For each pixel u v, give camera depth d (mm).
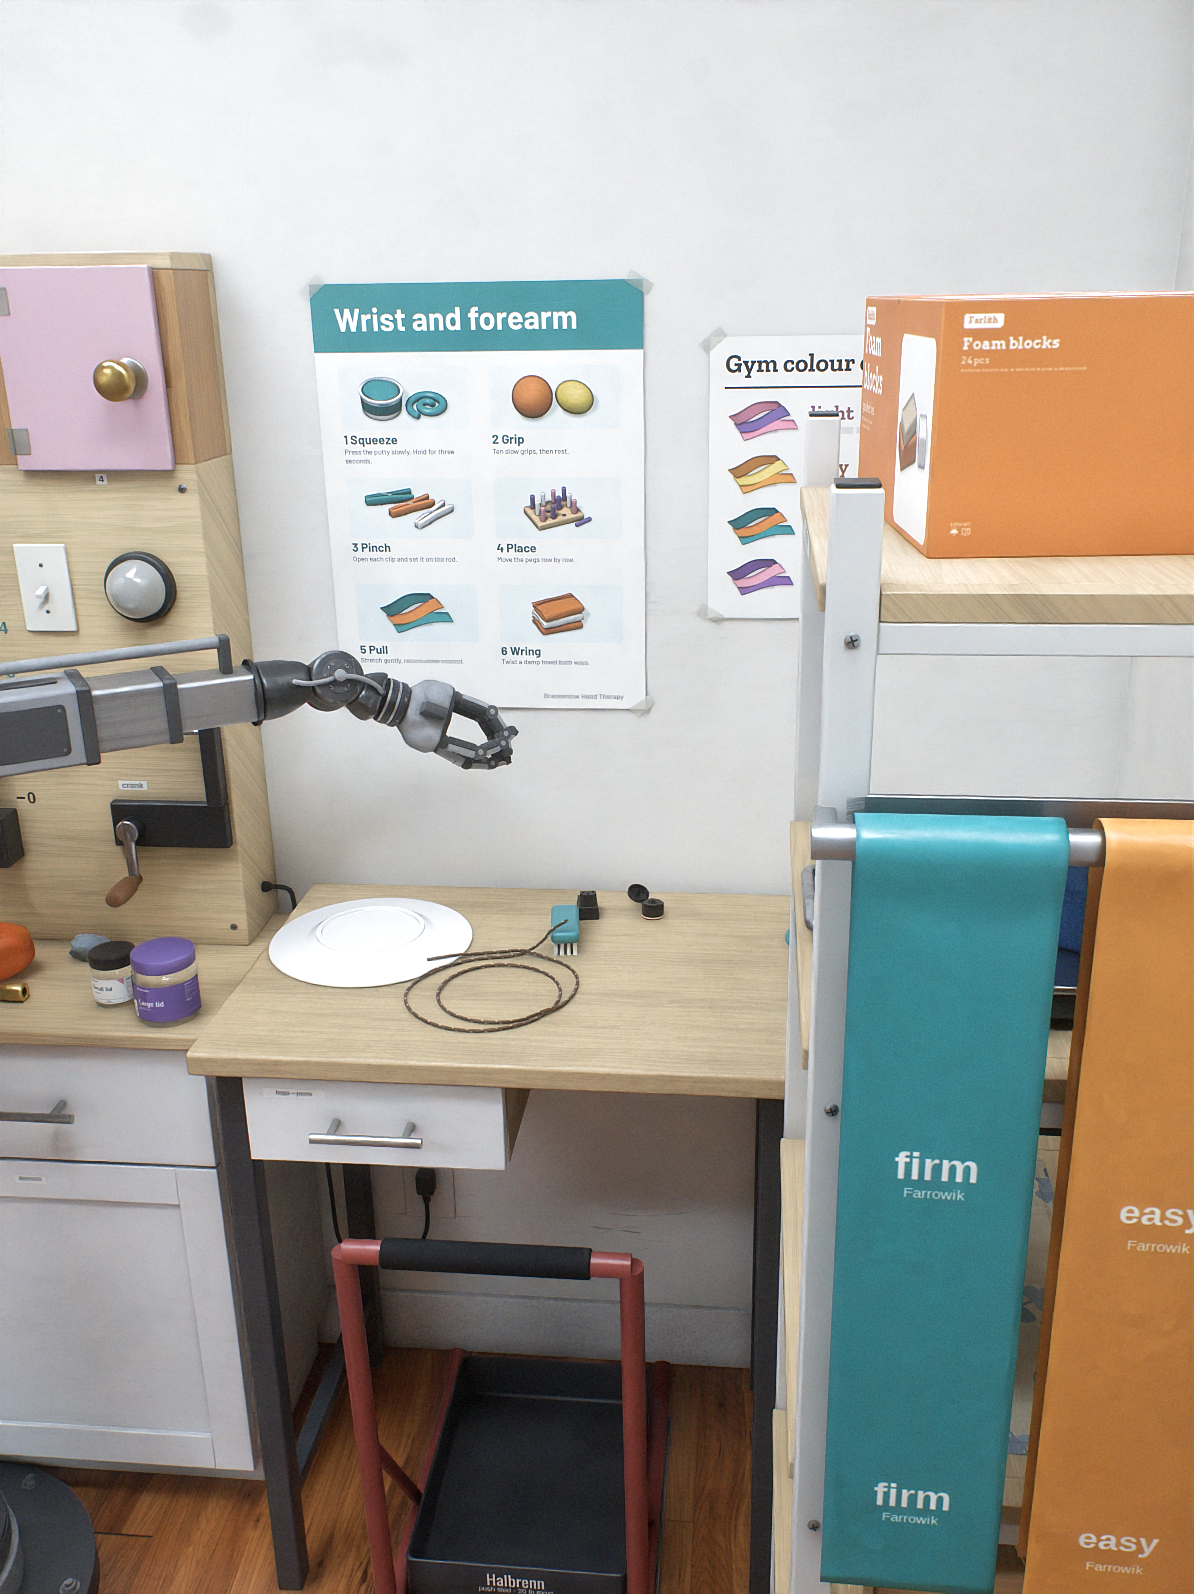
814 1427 1029
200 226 1800
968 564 899
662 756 1978
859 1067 860
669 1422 2190
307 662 1985
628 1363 1617
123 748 1648
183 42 1729
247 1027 1673
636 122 1707
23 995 1852
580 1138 2206
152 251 1687
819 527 1046
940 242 1717
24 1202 1896
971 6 1630
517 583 1910
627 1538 1742
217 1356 1944
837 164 1700
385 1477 2110
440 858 2067
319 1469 2126
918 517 943
